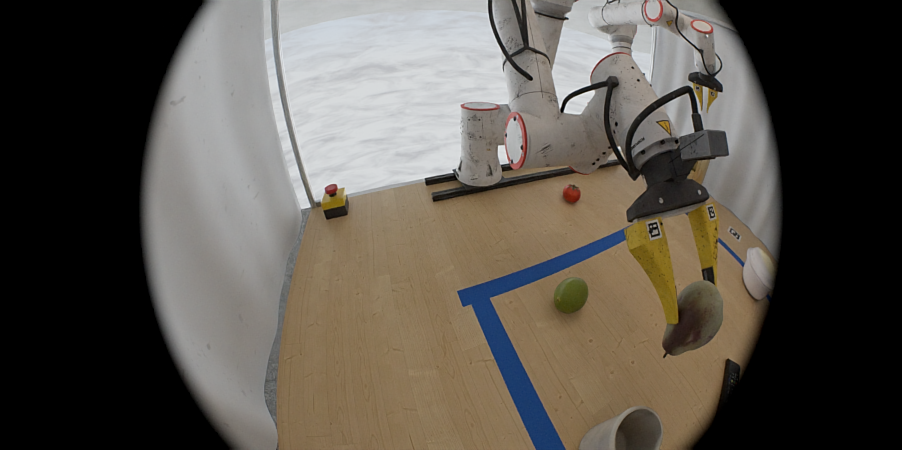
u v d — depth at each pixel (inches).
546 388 11.03
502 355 12.99
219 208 9.48
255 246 13.54
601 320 14.23
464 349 13.42
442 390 11.30
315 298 15.98
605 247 20.23
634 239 7.72
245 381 7.87
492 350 13.29
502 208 25.81
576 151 12.34
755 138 16.32
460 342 13.82
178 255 5.60
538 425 9.32
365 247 20.93
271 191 17.70
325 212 23.87
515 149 12.94
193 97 6.41
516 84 12.45
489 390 11.25
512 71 12.55
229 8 7.88
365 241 21.60
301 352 12.21
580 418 9.20
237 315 9.46
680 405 7.46
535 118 11.84
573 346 12.99
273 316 13.33
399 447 8.47
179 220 5.91
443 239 21.86
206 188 8.22
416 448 8.51
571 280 14.52
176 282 5.06
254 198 14.94
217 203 9.31
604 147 12.07
